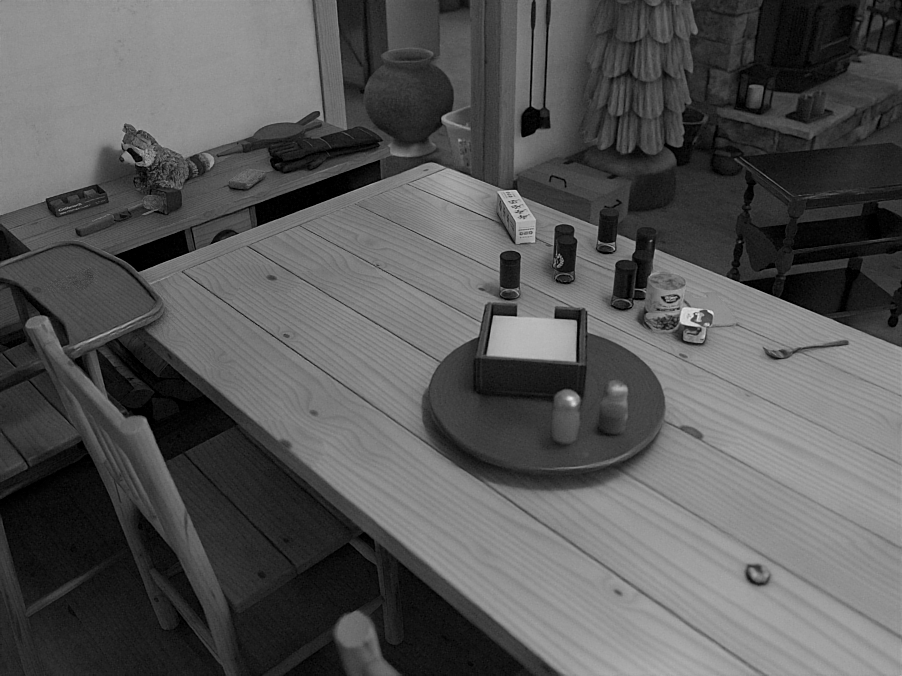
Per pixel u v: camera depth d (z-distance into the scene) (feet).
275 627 6.593
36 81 7.592
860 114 14.750
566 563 3.930
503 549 4.010
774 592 3.757
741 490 4.310
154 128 8.602
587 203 11.665
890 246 9.659
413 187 7.624
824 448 4.566
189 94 8.725
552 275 6.226
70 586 6.111
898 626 3.579
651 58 11.632
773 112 14.042
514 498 4.297
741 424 4.754
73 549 7.295
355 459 4.565
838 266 11.340
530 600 3.754
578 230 6.842
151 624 6.623
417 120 14.189
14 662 6.321
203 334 5.634
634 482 4.377
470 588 3.817
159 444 8.472
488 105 12.298
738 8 13.318
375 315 5.799
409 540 4.068
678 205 13.038
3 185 7.754
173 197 7.689
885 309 9.823
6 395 6.043
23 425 5.750
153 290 5.894
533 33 11.859
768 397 4.957
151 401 8.274
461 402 4.771
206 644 5.607
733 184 13.696
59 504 7.764
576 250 6.018
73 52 7.722
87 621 6.648
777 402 4.915
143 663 6.319
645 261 5.730
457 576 3.877
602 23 11.763
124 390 7.987
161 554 7.242
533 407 4.722
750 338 5.485
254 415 4.898
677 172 14.141
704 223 12.496
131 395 8.076
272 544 5.377
